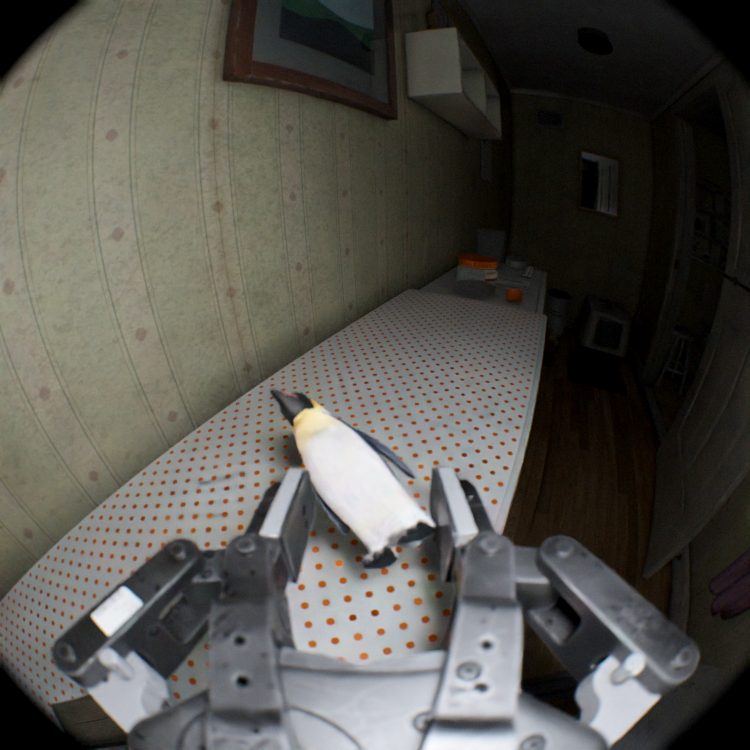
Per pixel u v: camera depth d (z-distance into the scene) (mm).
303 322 499
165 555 57
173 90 176
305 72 284
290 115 328
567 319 2461
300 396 119
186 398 337
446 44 415
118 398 252
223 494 259
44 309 156
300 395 120
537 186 2052
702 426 702
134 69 119
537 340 519
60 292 169
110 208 188
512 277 998
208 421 350
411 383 413
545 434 1421
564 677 218
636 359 1889
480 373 429
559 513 1021
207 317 339
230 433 333
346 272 565
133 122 161
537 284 937
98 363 224
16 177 75
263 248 384
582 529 933
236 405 378
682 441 874
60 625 85
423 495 262
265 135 312
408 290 764
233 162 292
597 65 785
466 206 1124
